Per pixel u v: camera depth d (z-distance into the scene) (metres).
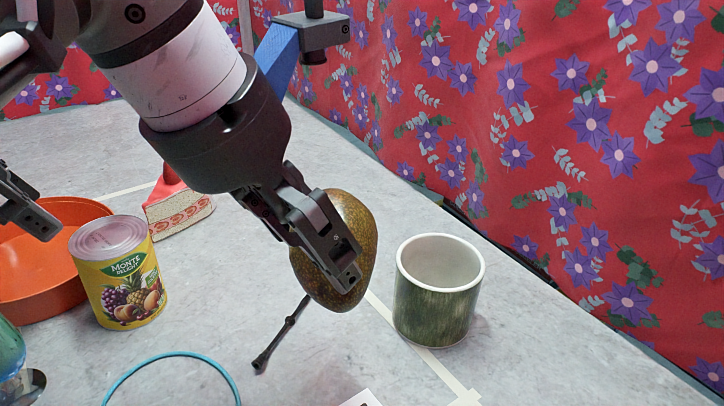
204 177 0.274
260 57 0.297
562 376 0.502
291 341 0.532
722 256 0.443
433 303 0.487
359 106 0.884
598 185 0.520
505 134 0.602
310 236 0.280
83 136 0.911
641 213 0.484
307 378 0.495
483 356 0.520
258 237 0.677
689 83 0.413
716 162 0.419
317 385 0.489
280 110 0.288
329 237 0.289
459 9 0.616
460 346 0.531
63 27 0.189
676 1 0.407
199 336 0.536
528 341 0.538
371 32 0.786
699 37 0.397
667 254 0.480
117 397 0.474
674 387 0.493
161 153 0.269
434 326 0.505
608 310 0.552
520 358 0.519
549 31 0.512
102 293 0.508
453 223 0.710
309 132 0.939
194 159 0.264
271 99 0.279
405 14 0.681
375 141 0.861
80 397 0.474
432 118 0.716
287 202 0.286
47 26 0.164
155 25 0.221
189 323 0.551
